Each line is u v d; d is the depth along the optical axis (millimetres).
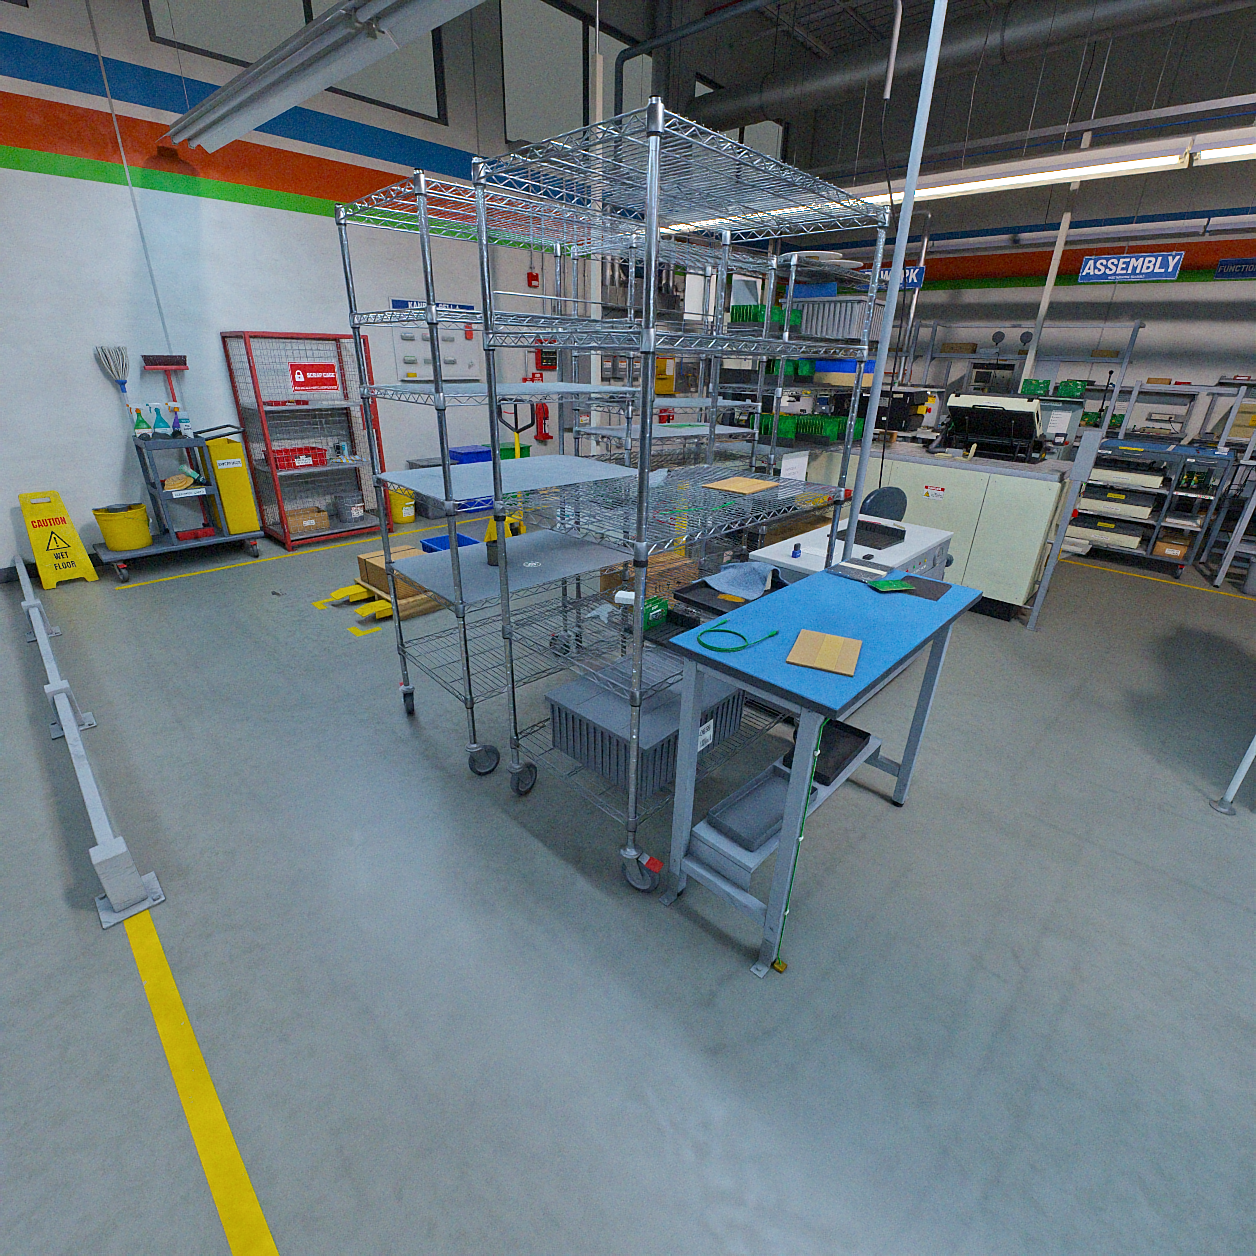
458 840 2019
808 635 1517
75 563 4066
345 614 3720
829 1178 1194
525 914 1758
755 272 3276
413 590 3711
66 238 3791
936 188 4431
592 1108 1301
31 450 3977
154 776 2269
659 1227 1119
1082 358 5403
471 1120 1273
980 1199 1164
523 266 6169
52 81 3534
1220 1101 1326
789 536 3884
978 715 2826
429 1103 1300
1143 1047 1437
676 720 1861
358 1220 1113
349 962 1601
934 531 3014
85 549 4341
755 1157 1225
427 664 3152
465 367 6040
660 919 1755
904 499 3765
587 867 1928
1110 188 6838
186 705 2728
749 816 1796
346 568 4503
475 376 6148
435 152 5227
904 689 3037
